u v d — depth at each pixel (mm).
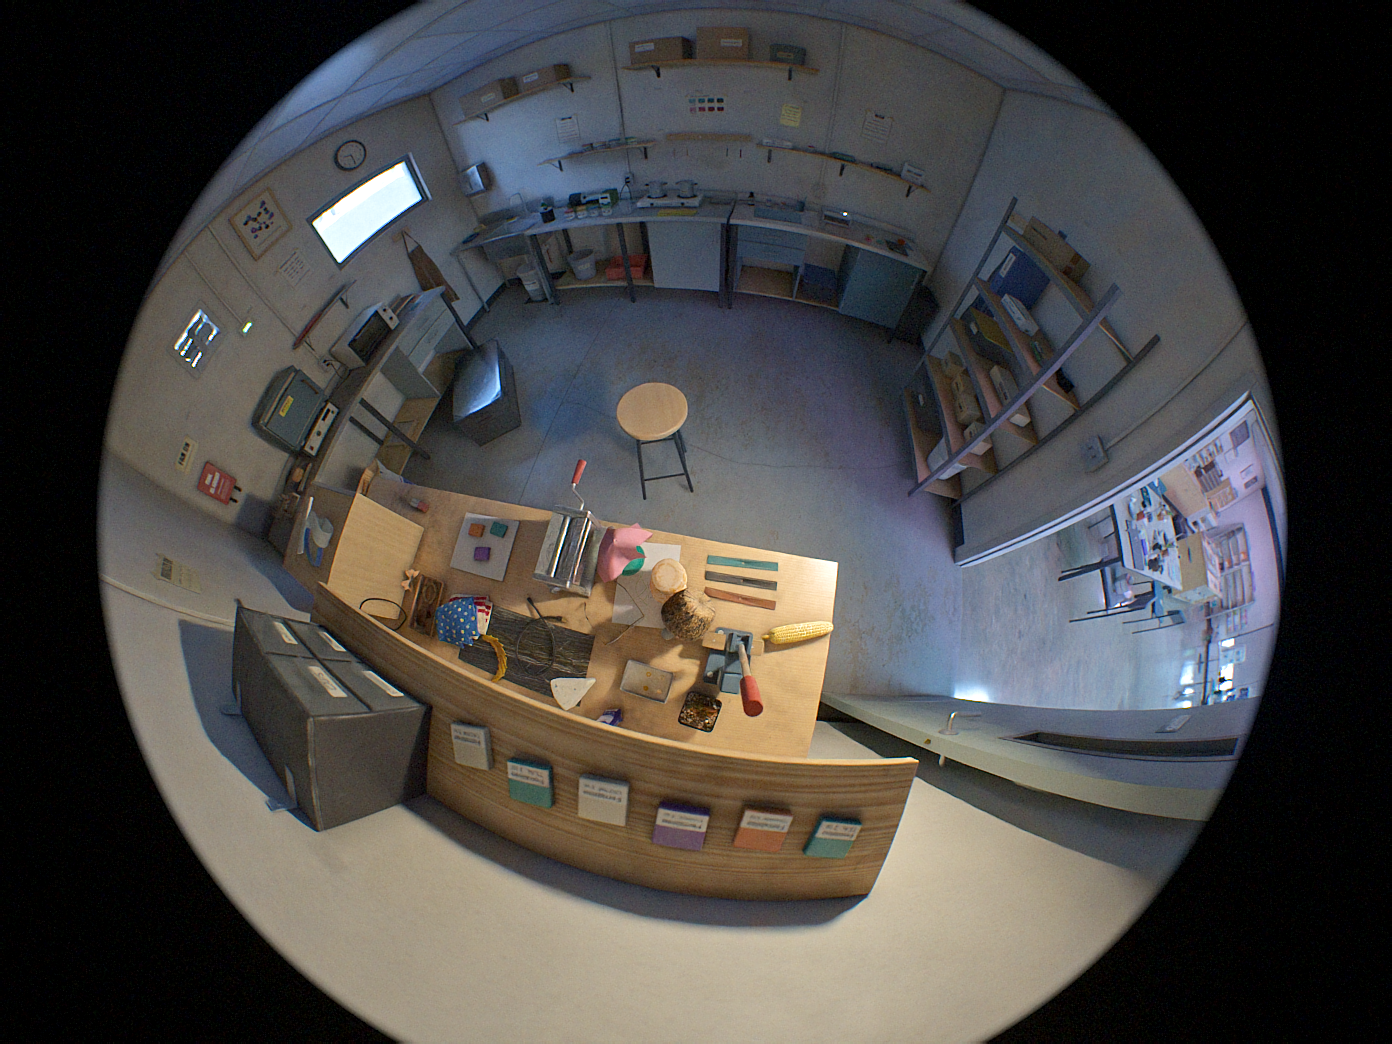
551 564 819
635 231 2349
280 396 812
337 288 1074
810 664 826
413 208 1311
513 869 213
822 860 250
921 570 1777
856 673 1608
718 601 893
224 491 622
